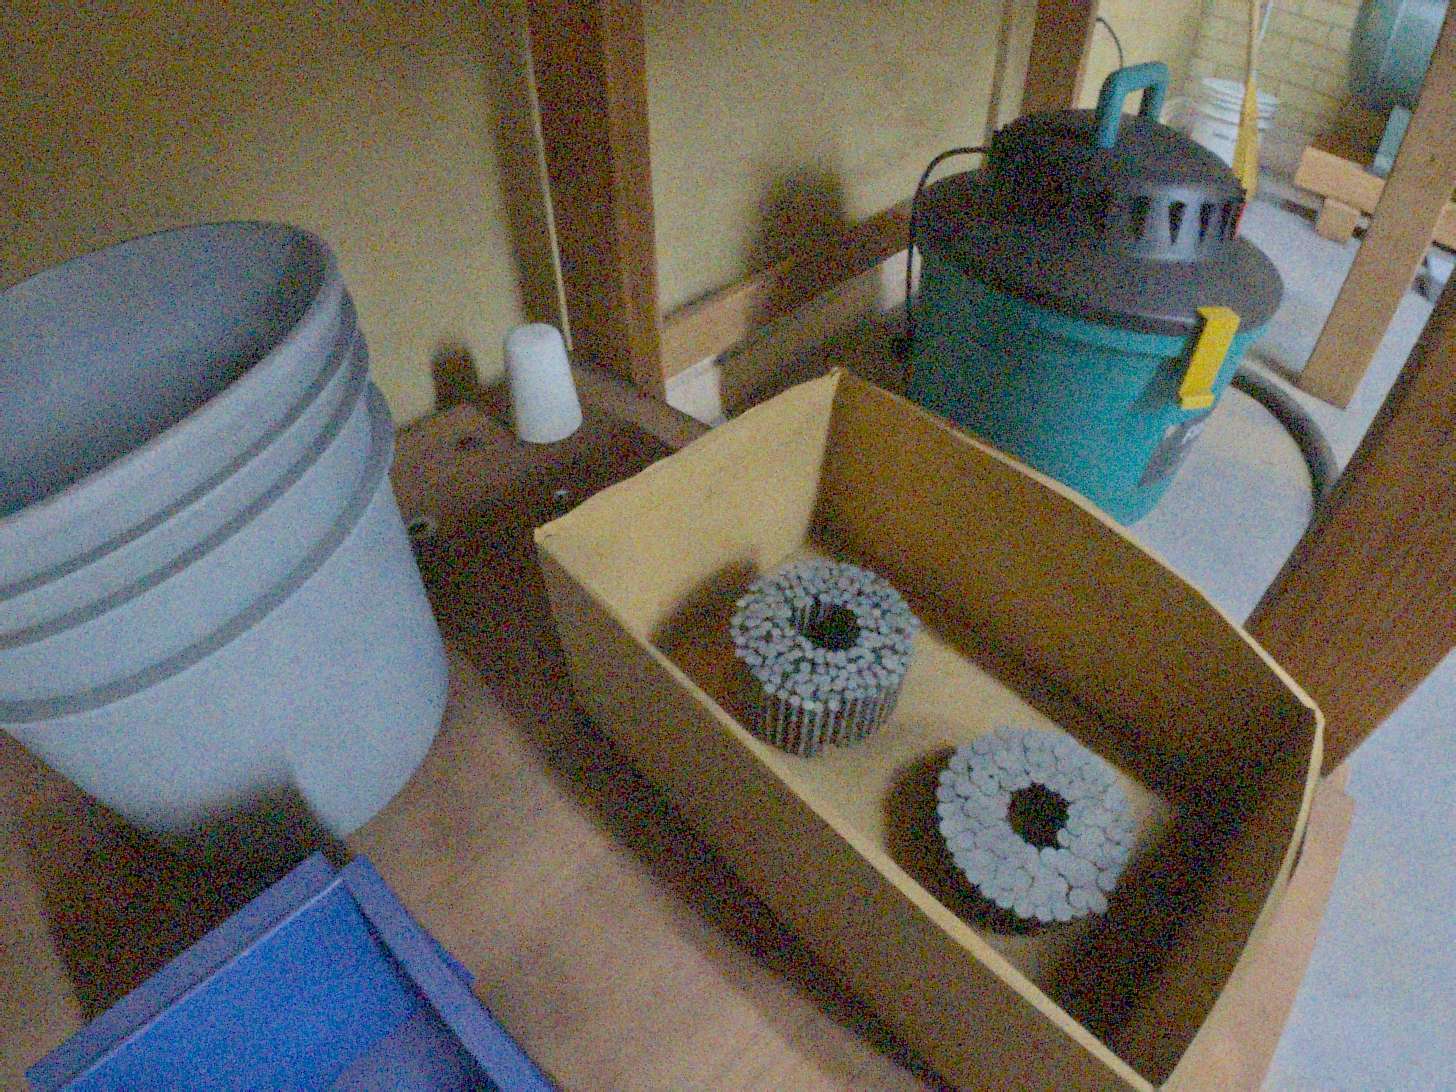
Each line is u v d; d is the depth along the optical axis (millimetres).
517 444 571
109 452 353
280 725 276
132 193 399
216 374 366
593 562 351
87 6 324
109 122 368
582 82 482
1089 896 282
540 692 408
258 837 307
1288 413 954
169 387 360
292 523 247
